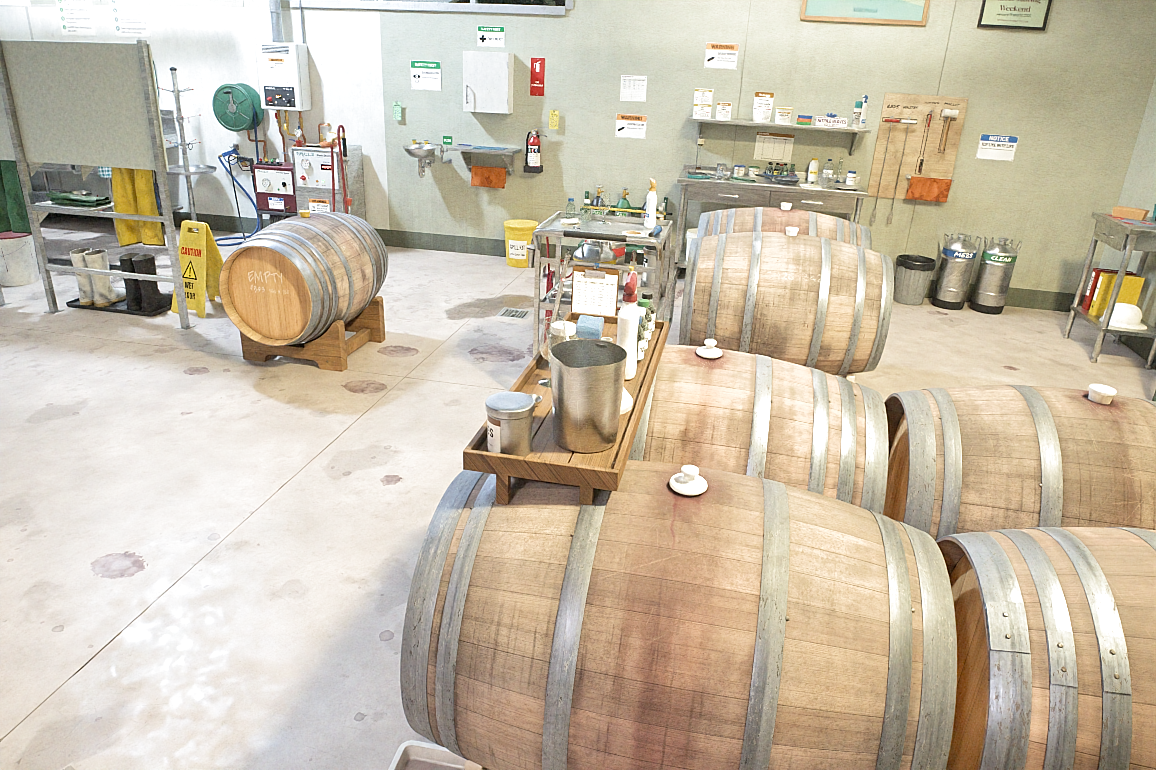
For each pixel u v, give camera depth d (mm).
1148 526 1733
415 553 2865
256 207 7445
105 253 5232
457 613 1356
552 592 1319
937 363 5002
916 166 6088
